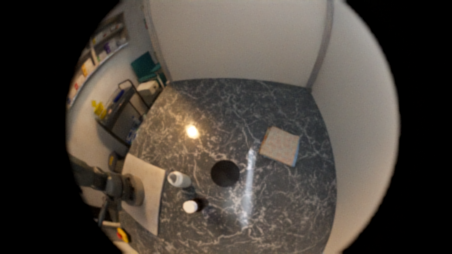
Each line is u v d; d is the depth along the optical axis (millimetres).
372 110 110
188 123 463
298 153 360
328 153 339
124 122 1031
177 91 615
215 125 451
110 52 352
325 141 374
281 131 407
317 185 274
